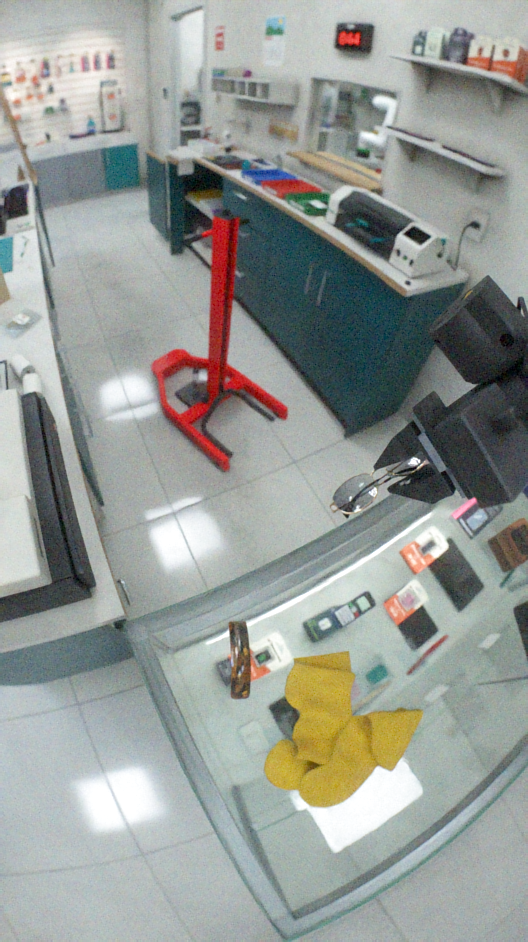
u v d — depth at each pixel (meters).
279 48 1.656
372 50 1.160
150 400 1.903
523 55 0.597
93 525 0.565
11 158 3.310
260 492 1.546
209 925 0.342
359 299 1.364
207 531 1.423
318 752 0.270
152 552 1.357
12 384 0.779
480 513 0.817
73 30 2.835
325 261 1.484
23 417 0.592
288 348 1.992
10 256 1.217
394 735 0.278
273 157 2.162
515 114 0.774
